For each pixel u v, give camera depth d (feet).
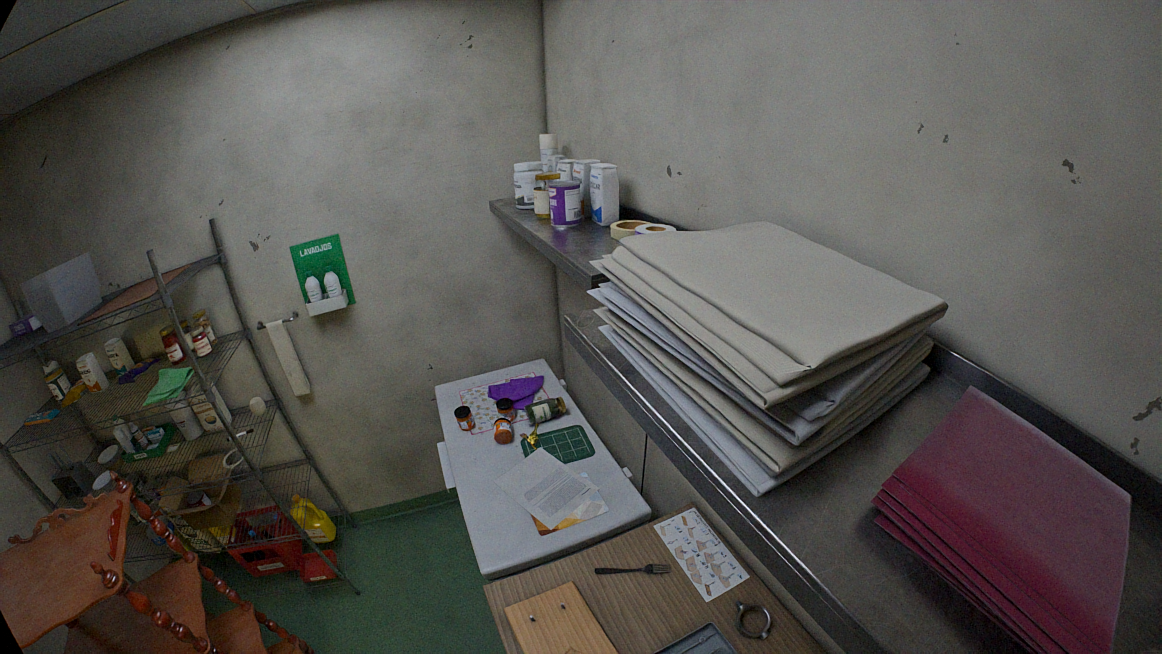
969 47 0.793
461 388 5.500
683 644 2.282
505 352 6.073
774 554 0.791
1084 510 0.442
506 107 4.560
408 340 5.284
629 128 3.161
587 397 5.863
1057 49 0.503
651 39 2.519
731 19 1.811
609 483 3.965
